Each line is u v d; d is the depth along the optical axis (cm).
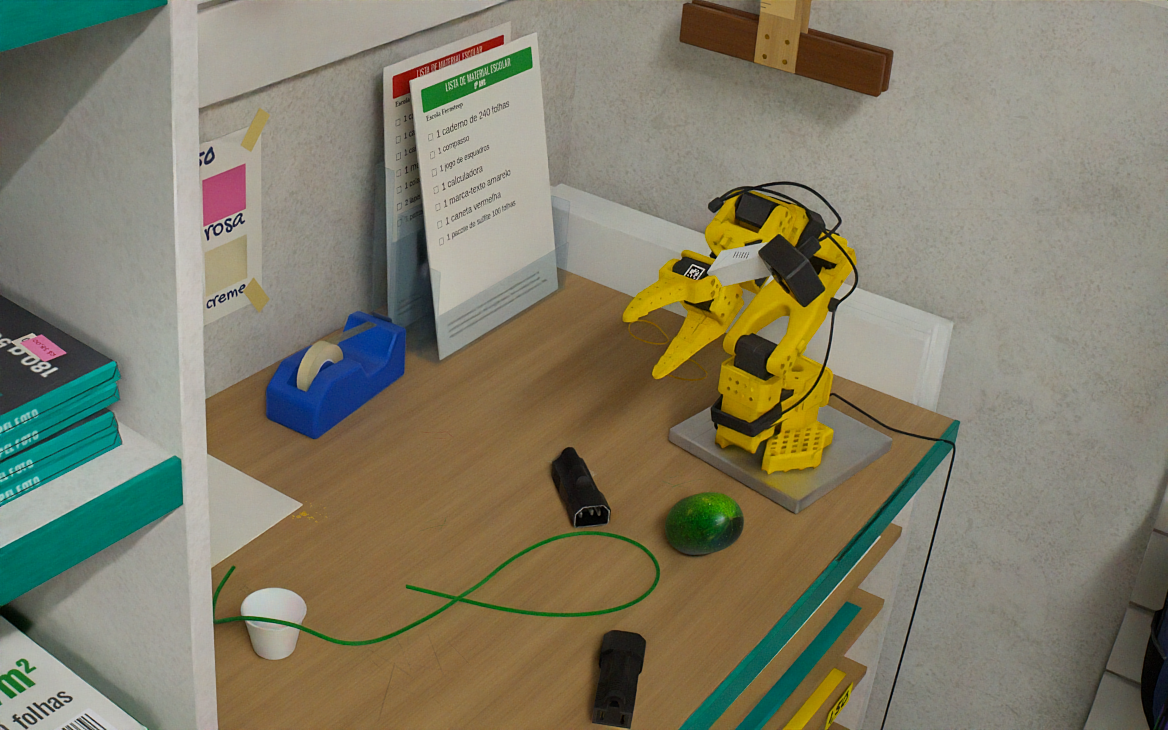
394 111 149.0
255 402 142.9
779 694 134.5
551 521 126.5
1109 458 146.8
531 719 103.5
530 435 139.1
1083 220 143.7
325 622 113.1
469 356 152.6
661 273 117.7
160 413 81.7
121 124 77.4
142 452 81.8
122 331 82.1
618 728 102.6
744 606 115.7
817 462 131.9
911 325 145.3
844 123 159.8
